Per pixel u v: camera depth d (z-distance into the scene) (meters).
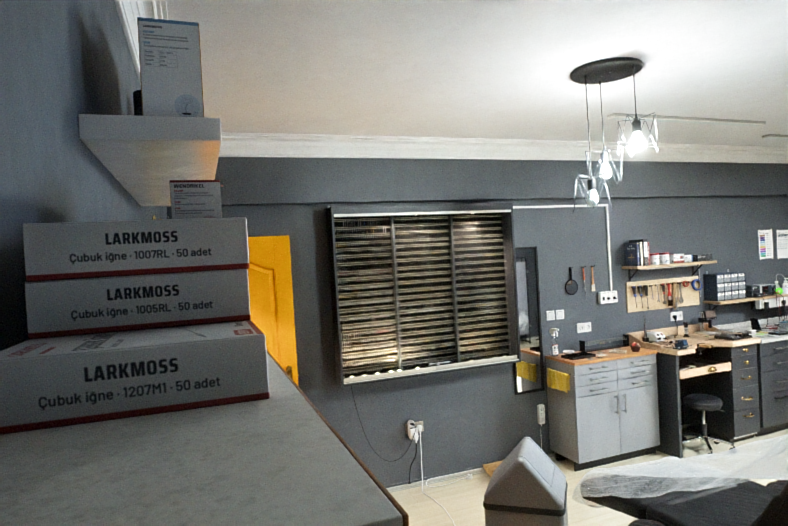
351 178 4.038
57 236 0.351
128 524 0.163
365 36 2.190
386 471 4.220
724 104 3.606
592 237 4.907
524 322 4.642
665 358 4.595
